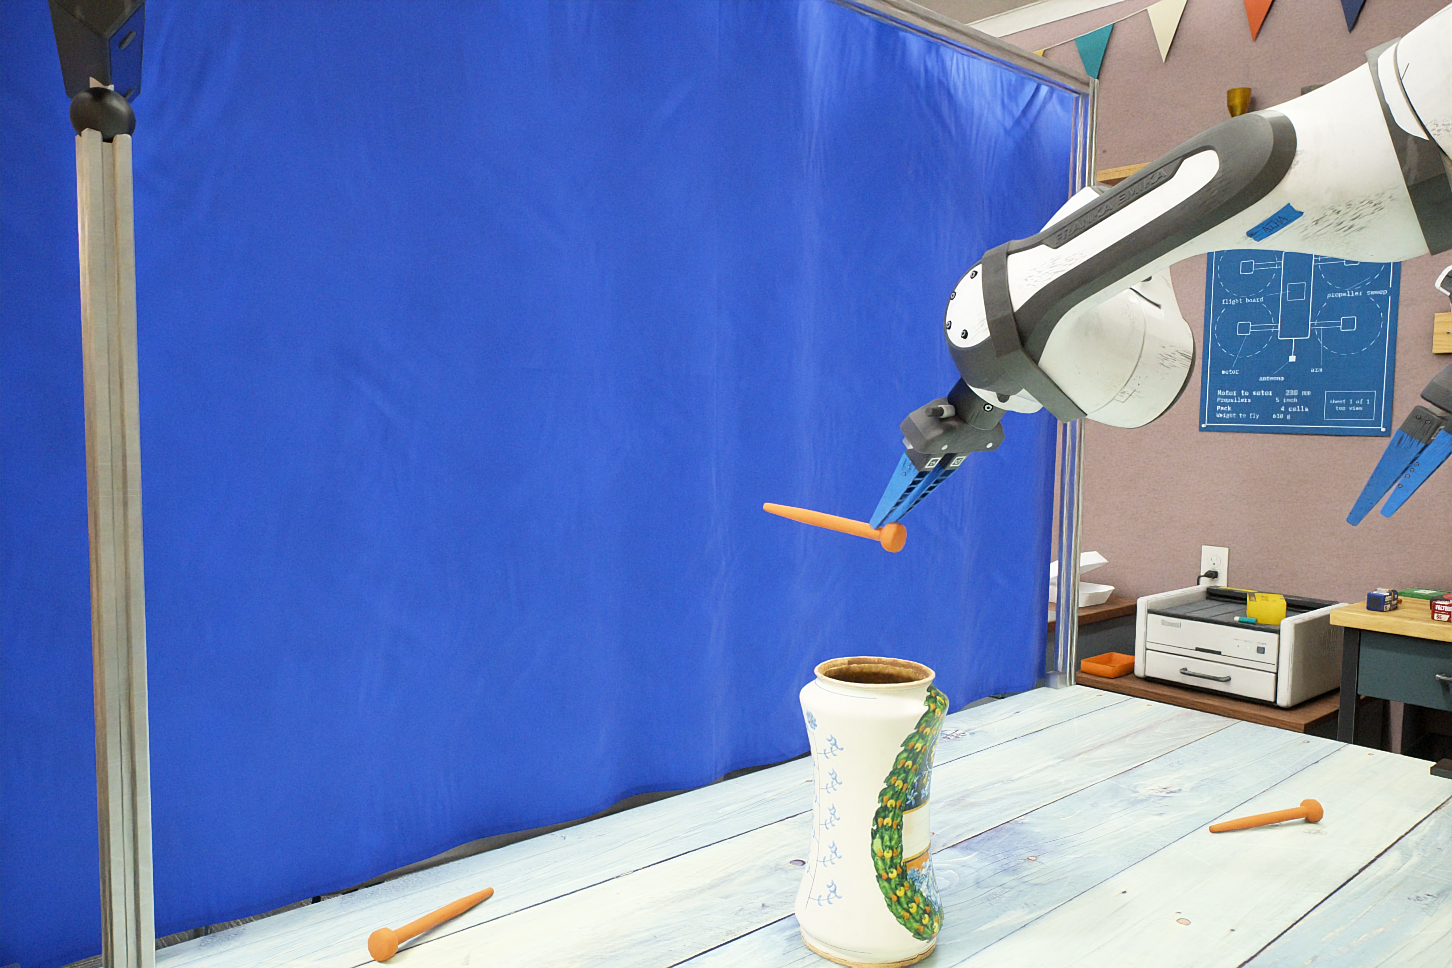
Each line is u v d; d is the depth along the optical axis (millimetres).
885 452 1673
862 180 1609
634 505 1371
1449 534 2472
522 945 1013
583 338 1289
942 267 1722
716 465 1438
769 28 1449
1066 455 1974
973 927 1060
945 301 1735
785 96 1473
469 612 1229
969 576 1847
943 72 1695
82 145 515
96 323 519
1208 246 628
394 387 1142
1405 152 554
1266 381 2760
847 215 1595
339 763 1115
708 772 1453
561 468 1276
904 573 1718
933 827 1314
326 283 1077
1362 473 2603
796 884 1151
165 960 977
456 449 1201
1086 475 3154
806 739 1595
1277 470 2751
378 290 1120
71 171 933
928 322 1707
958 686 1823
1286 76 2696
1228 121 615
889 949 968
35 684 936
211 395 1008
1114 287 669
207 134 991
